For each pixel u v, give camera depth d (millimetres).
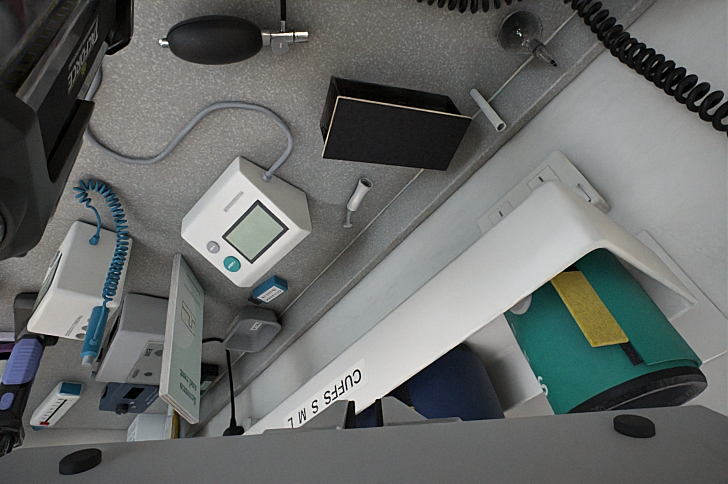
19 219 113
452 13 450
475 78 513
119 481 65
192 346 582
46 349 707
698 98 342
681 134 370
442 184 561
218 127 485
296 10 414
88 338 456
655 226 363
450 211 559
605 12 418
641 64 391
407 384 283
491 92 533
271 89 467
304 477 63
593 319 210
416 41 463
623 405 249
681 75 354
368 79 484
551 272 195
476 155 530
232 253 544
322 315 705
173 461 71
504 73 517
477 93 511
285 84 466
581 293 221
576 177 398
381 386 255
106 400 785
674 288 237
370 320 614
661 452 63
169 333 525
